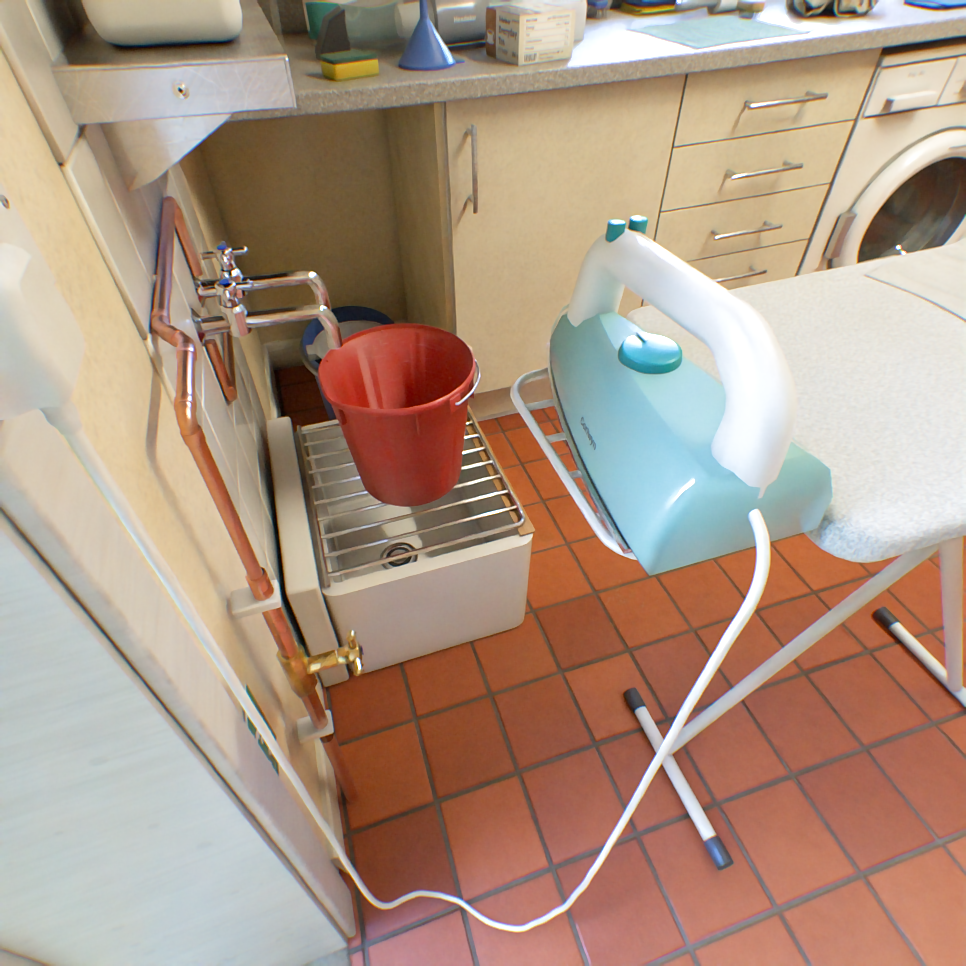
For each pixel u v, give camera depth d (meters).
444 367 1.192
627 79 1.249
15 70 0.437
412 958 0.928
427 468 1.106
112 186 0.595
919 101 1.503
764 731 1.162
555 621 1.341
